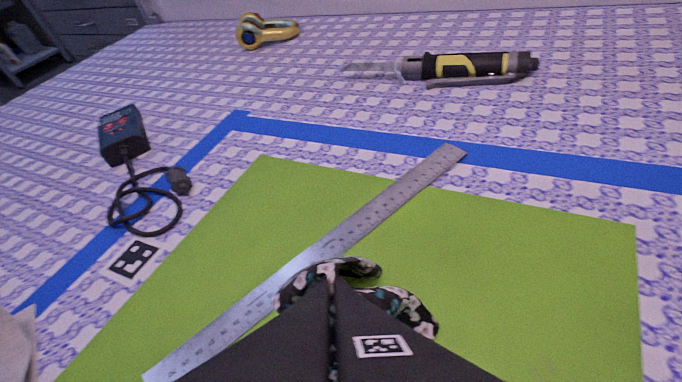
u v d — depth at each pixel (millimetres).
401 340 91
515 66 392
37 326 290
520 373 197
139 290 292
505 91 393
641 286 219
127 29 1346
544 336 208
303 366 78
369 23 614
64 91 677
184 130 475
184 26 829
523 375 196
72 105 618
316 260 277
